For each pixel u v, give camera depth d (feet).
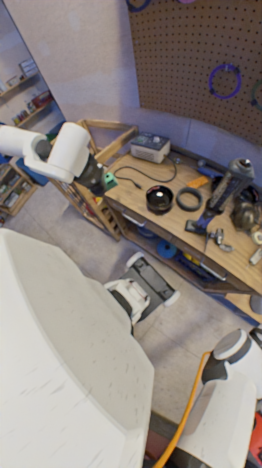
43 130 5.626
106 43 0.910
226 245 1.519
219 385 0.429
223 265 1.545
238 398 0.331
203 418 0.301
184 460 0.169
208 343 3.568
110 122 2.392
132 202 2.006
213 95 1.026
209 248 1.636
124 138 2.184
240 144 1.387
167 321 4.012
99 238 5.221
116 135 2.769
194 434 0.250
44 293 0.276
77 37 0.866
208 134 1.589
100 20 0.606
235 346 0.528
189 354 3.568
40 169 0.712
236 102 0.938
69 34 0.822
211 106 1.163
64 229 5.634
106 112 2.238
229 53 0.539
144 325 4.085
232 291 2.180
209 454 0.166
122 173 2.221
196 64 0.799
